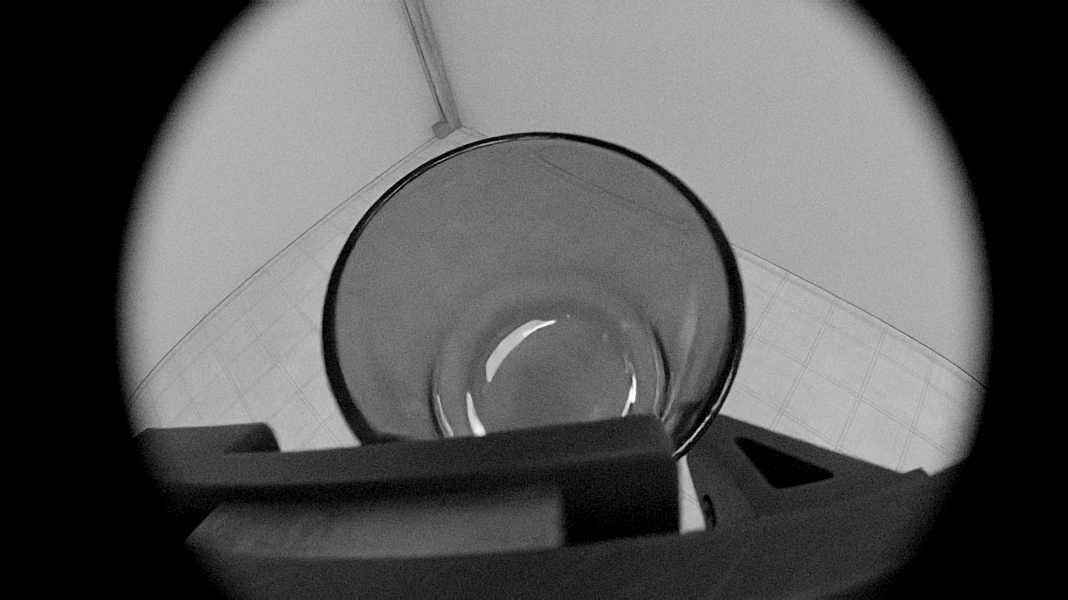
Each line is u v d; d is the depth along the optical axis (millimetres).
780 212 317
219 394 351
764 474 74
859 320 320
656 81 306
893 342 304
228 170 358
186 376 368
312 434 320
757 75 249
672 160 355
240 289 426
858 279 307
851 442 268
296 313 395
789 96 245
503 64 404
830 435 273
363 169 484
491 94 454
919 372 287
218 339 389
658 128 339
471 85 465
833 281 326
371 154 481
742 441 77
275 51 332
